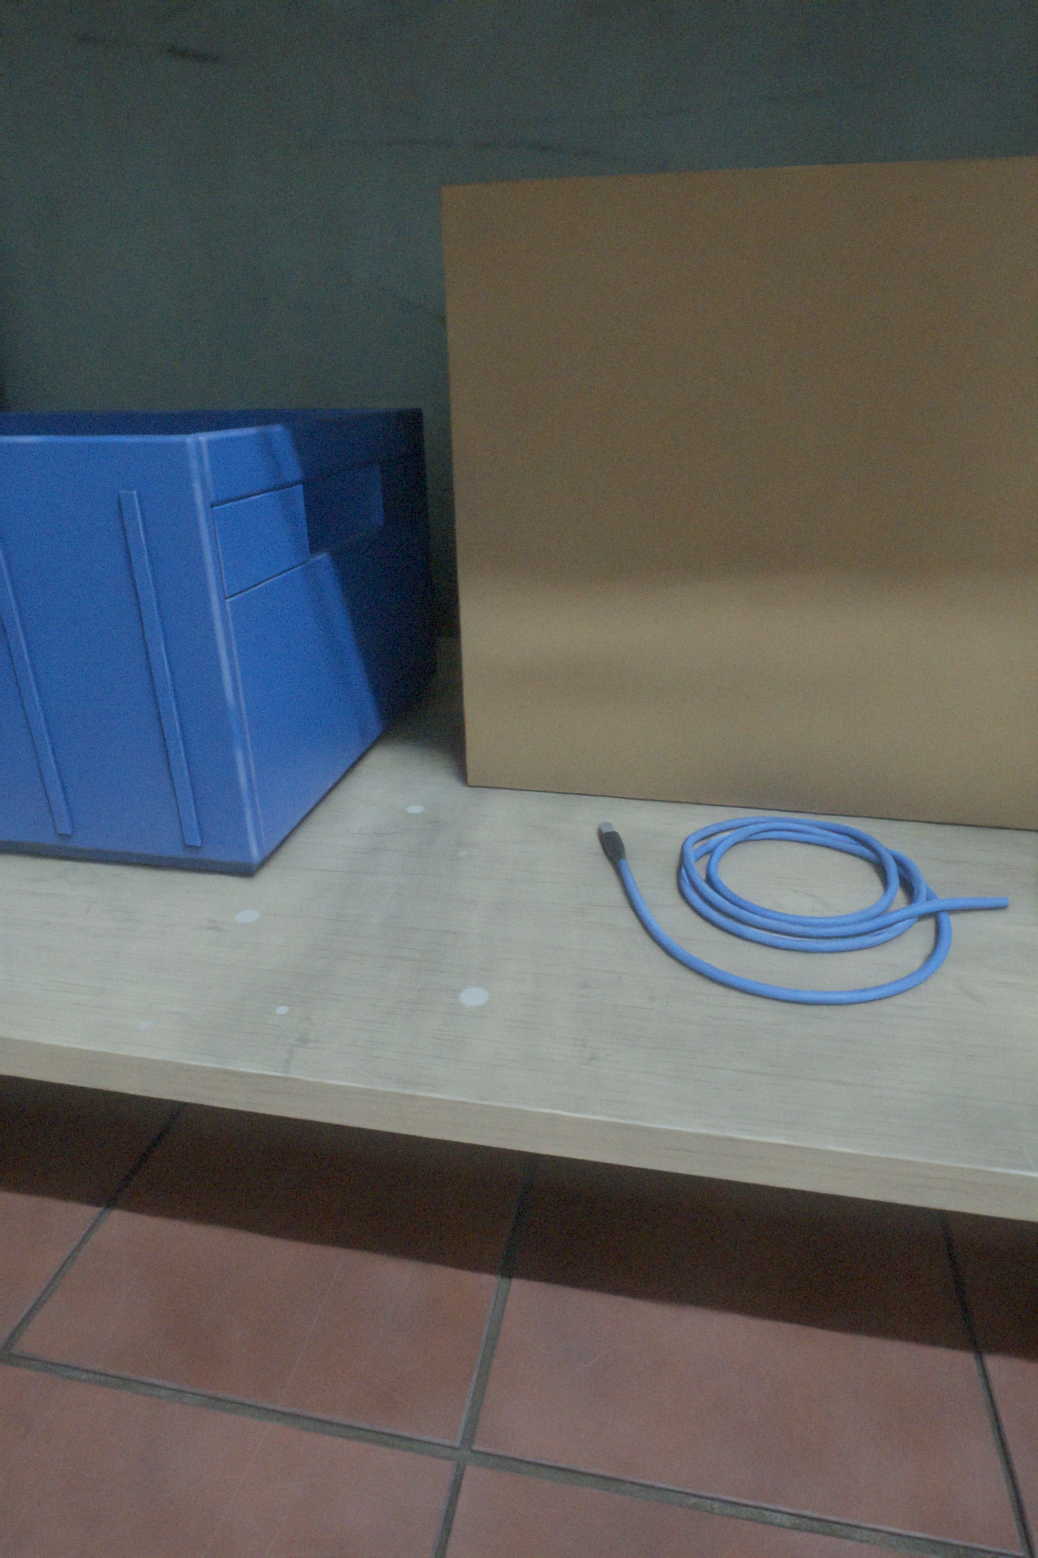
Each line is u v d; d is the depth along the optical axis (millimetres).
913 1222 422
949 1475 324
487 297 413
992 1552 303
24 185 746
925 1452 331
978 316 377
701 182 378
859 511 418
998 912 394
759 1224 423
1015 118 609
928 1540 307
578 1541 307
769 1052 315
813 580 435
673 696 473
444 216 403
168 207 733
